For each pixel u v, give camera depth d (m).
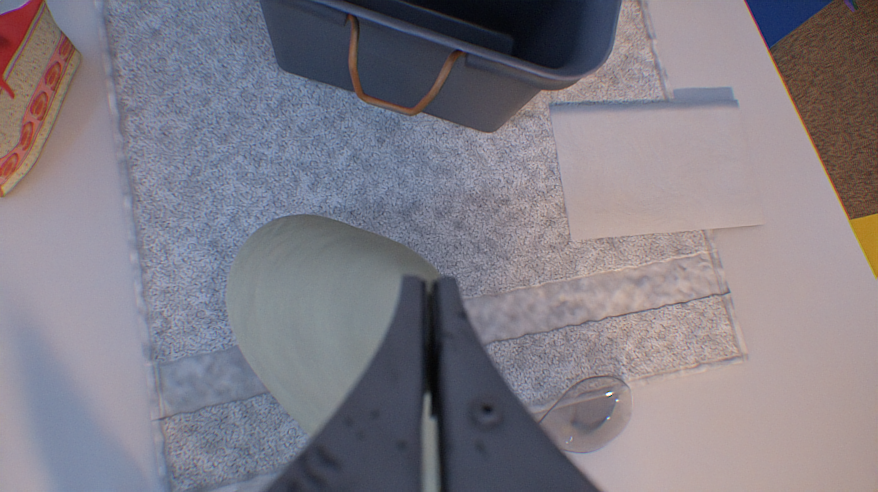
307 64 0.418
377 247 0.192
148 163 0.411
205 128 0.423
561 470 0.078
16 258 0.387
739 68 0.527
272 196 0.422
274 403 0.396
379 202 0.436
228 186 0.418
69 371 0.380
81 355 0.383
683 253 0.476
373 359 0.096
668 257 0.473
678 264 0.473
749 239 0.494
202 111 0.425
